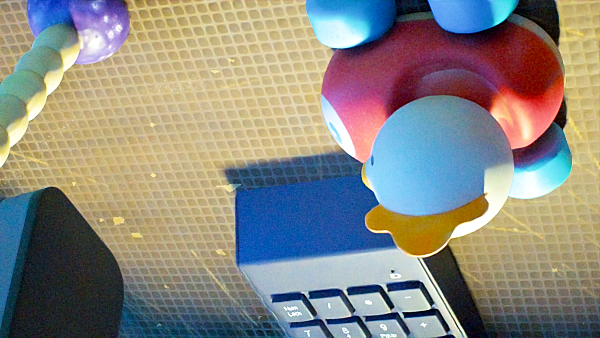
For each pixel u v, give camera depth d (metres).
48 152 0.582
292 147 0.538
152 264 0.611
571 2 0.455
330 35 0.457
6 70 0.556
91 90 0.549
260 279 0.558
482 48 0.445
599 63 0.468
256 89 0.523
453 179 0.415
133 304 0.634
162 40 0.520
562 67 0.458
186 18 0.510
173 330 0.639
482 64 0.443
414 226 0.421
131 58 0.531
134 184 0.579
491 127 0.424
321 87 0.513
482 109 0.430
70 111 0.561
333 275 0.544
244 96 0.527
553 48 0.454
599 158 0.496
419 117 0.423
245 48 0.511
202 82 0.529
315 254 0.538
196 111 0.540
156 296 0.625
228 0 0.498
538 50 0.447
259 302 0.606
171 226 0.590
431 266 0.529
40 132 0.575
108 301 0.177
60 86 0.553
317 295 0.555
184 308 0.625
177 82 0.533
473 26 0.437
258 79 0.519
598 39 0.462
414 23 0.461
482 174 0.417
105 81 0.544
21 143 0.583
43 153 0.583
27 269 0.160
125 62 0.534
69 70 0.546
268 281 0.558
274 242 0.548
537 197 0.517
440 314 0.548
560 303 0.551
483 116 0.426
